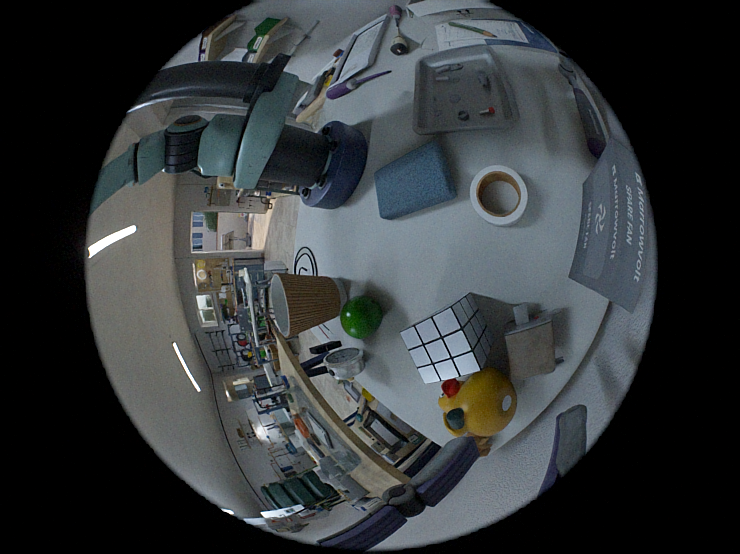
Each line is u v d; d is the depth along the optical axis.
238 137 0.145
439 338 0.125
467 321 0.122
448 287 0.176
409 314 0.213
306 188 0.294
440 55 0.111
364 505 0.153
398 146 0.210
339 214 0.311
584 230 0.063
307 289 0.249
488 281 0.145
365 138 0.255
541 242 0.106
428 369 0.131
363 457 0.211
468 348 0.107
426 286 0.196
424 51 0.139
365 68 0.242
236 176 0.180
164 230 1.735
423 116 0.162
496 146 0.122
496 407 0.085
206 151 0.133
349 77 0.280
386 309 0.240
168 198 1.696
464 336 0.110
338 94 0.291
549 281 0.101
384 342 0.245
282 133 0.185
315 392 0.345
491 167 0.118
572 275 0.076
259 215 4.918
